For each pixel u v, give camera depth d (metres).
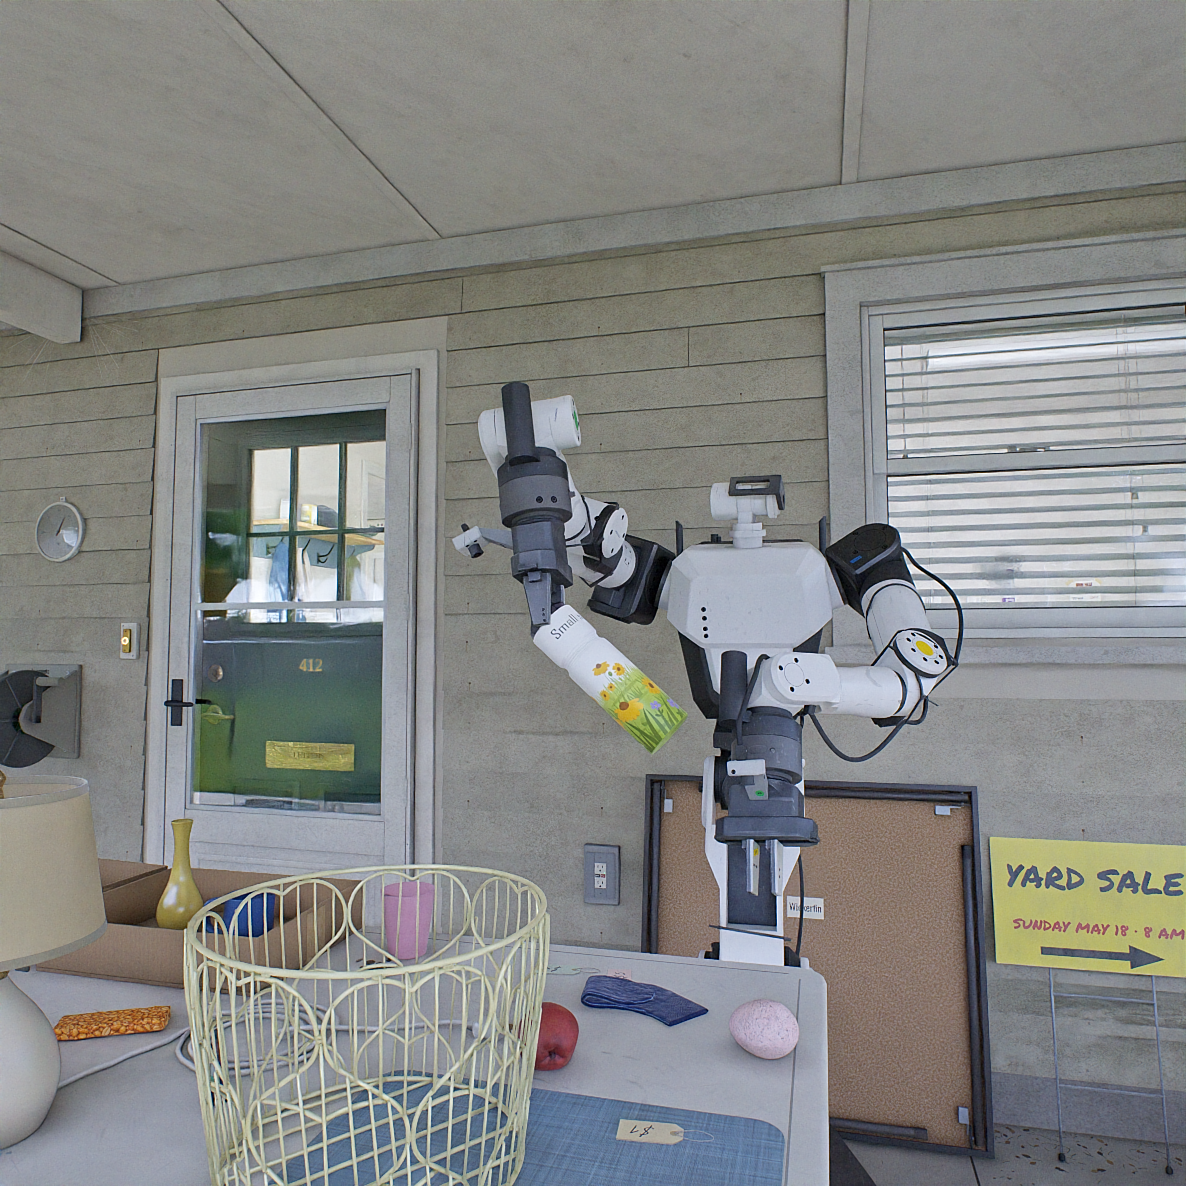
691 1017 1.022
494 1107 0.823
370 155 2.181
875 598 1.363
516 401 1.019
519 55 1.807
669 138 2.111
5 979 0.786
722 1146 0.757
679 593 1.461
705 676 1.468
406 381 2.616
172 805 2.746
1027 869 2.088
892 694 1.171
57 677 2.695
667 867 2.290
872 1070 2.057
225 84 1.893
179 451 2.825
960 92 1.924
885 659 1.229
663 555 1.529
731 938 1.401
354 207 2.444
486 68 1.848
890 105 1.975
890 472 2.274
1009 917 2.073
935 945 2.082
